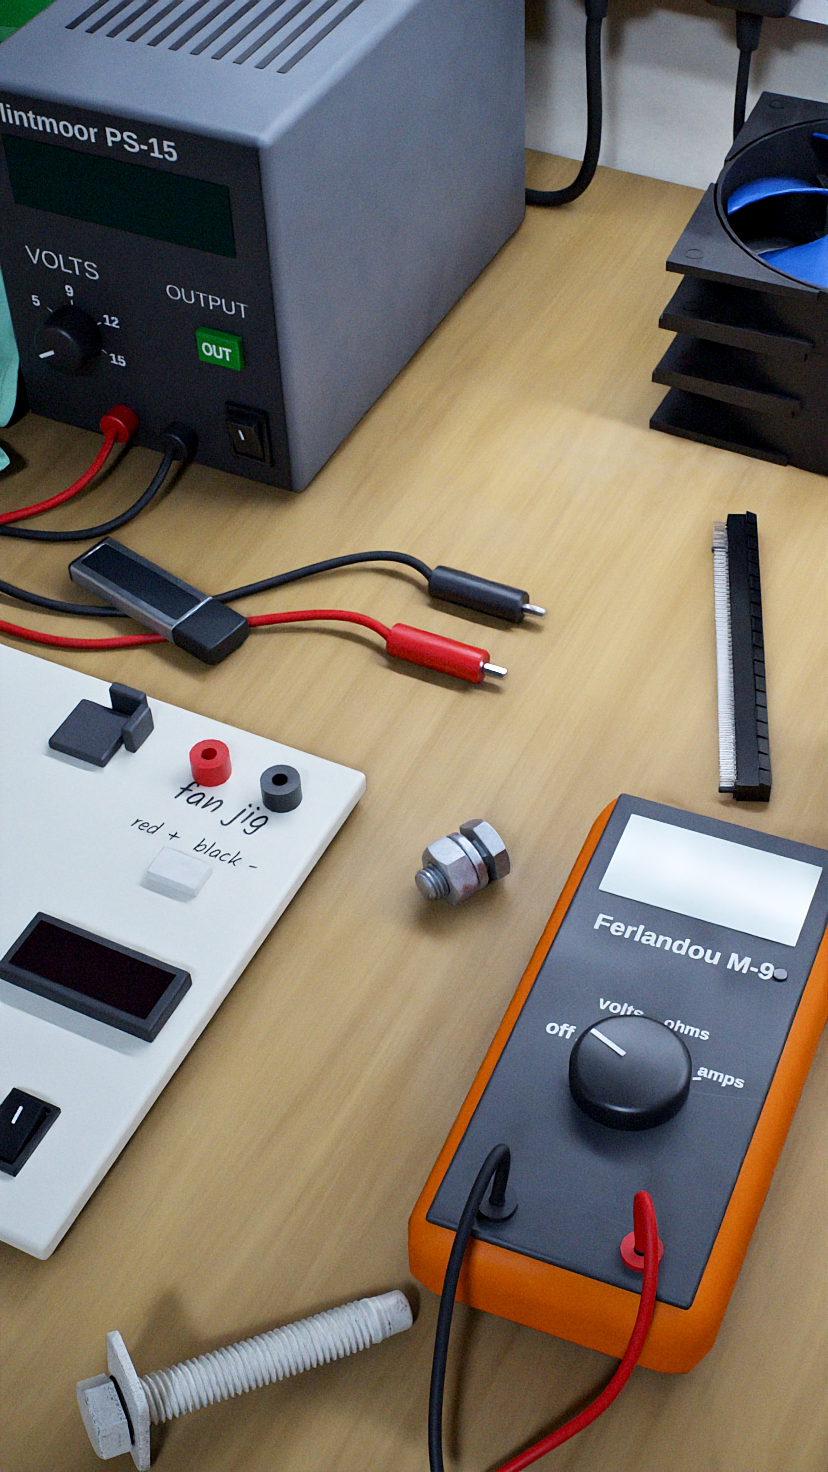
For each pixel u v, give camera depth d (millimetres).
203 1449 469
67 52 637
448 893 575
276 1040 549
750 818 597
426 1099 534
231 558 683
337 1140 527
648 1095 483
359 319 693
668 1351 461
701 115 810
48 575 680
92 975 543
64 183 643
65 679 629
